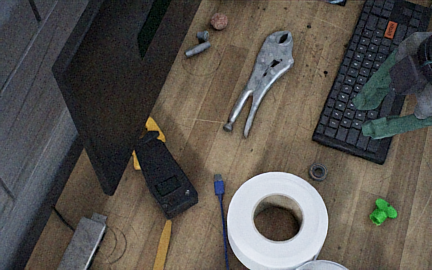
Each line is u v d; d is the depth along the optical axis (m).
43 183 1.060
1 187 0.933
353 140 1.071
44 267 0.990
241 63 1.176
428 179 1.059
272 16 1.229
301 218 0.985
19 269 1.064
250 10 1.237
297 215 1.008
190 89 1.149
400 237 1.010
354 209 1.034
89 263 0.974
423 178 1.060
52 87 0.989
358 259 0.993
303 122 1.114
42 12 0.889
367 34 1.179
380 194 1.046
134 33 0.789
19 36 0.846
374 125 0.744
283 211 1.033
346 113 1.096
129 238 1.012
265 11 1.235
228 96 1.141
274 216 1.029
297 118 1.118
